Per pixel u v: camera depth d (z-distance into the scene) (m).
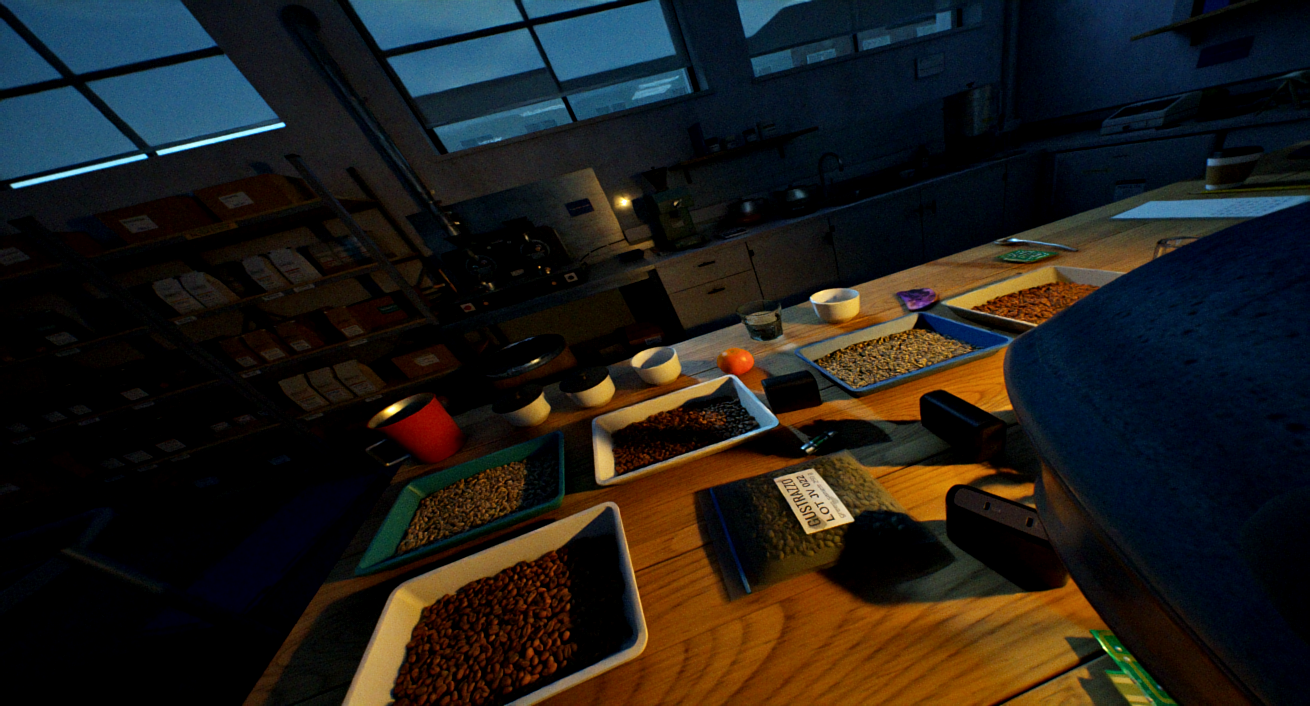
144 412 2.112
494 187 2.061
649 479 0.436
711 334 0.789
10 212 1.660
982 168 2.040
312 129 1.779
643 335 2.152
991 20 2.305
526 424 0.598
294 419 1.891
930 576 0.271
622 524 0.355
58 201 1.681
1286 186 0.743
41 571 0.533
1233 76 1.771
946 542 0.290
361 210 1.933
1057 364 0.052
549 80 1.974
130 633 1.390
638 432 0.517
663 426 0.510
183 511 1.964
